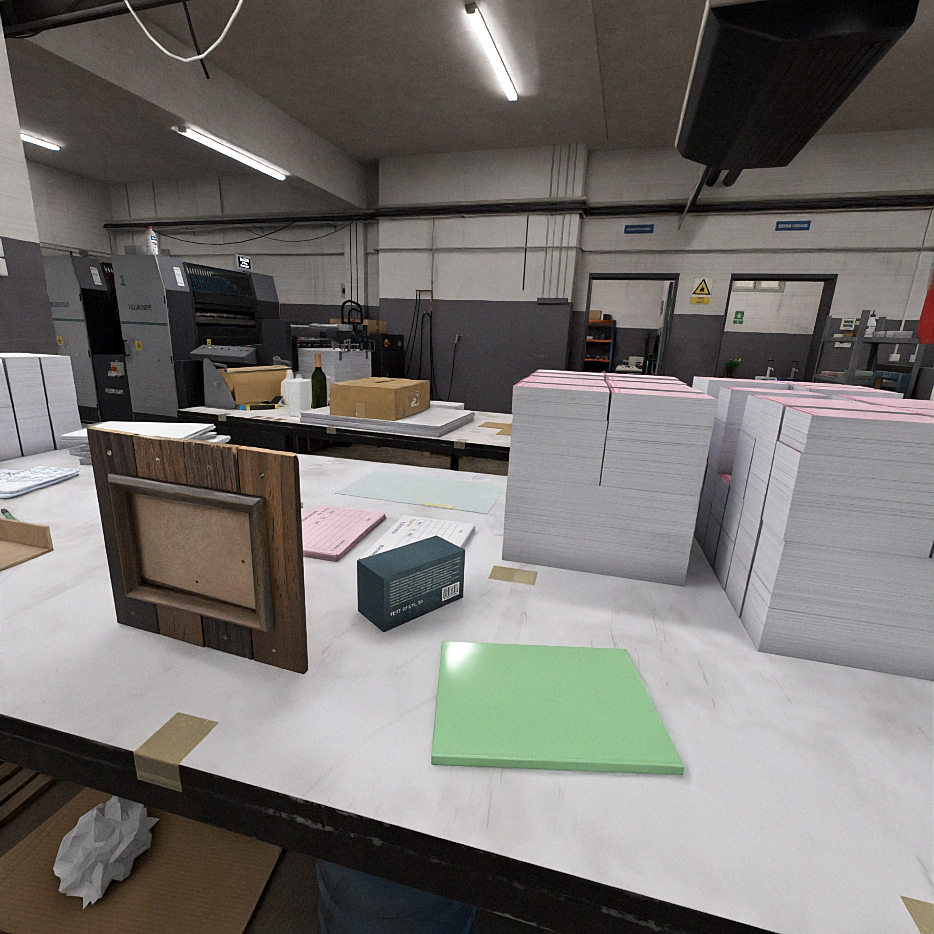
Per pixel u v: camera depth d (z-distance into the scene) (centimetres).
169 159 602.6
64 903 90.9
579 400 74.7
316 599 69.6
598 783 42.5
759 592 63.6
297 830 41.0
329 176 530.1
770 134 261.0
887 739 48.8
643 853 36.9
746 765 45.0
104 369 497.0
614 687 53.0
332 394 218.4
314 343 517.3
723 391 88.9
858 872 36.2
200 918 89.4
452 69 370.5
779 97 222.3
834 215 466.2
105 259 733.3
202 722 47.2
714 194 492.2
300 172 485.5
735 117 247.4
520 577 78.5
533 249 535.1
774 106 230.8
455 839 37.3
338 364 460.8
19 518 93.0
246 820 42.2
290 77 392.9
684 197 500.8
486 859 36.7
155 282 448.2
